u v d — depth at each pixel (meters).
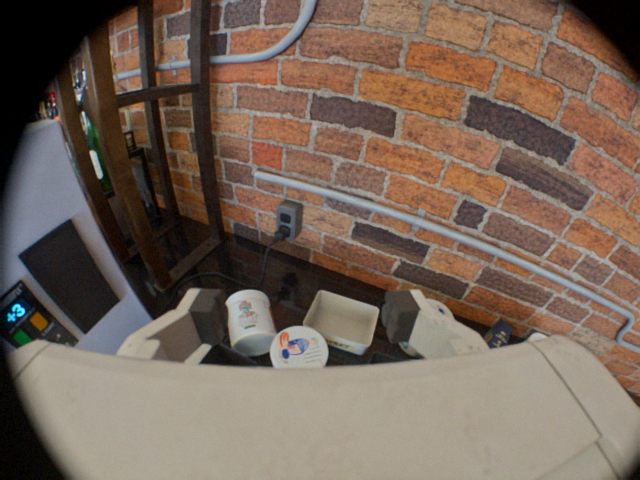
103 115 0.265
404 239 0.618
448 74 0.349
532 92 0.309
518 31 0.248
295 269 0.746
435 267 0.638
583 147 0.322
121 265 0.621
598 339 0.563
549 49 0.245
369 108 0.442
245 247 0.782
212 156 0.592
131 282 0.586
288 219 0.639
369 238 0.653
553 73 0.269
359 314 0.640
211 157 0.590
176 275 0.635
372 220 0.615
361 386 0.050
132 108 0.598
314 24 0.349
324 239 0.707
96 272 0.304
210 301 0.084
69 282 0.255
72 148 0.348
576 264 0.470
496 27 0.259
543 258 0.501
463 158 0.443
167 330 0.069
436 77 0.360
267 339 0.494
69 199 0.225
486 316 0.679
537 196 0.425
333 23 0.340
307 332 0.463
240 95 0.494
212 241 0.769
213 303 0.084
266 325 0.481
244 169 0.638
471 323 0.694
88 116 0.325
